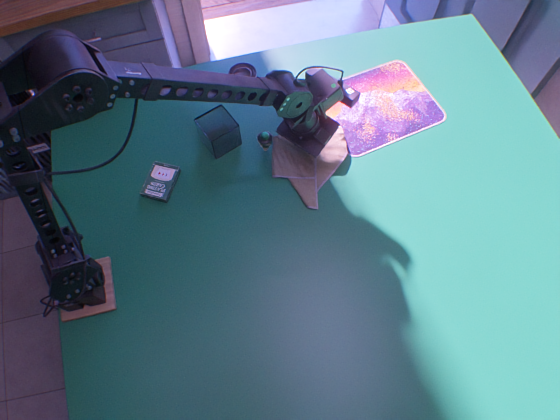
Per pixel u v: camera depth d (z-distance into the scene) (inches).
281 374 30.26
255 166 38.07
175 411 29.11
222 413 29.07
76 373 30.19
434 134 39.57
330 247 34.62
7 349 57.27
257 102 25.92
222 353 30.95
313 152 33.89
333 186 37.12
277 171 37.21
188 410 29.15
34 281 61.92
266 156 38.53
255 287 33.18
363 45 44.82
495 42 51.98
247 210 36.14
